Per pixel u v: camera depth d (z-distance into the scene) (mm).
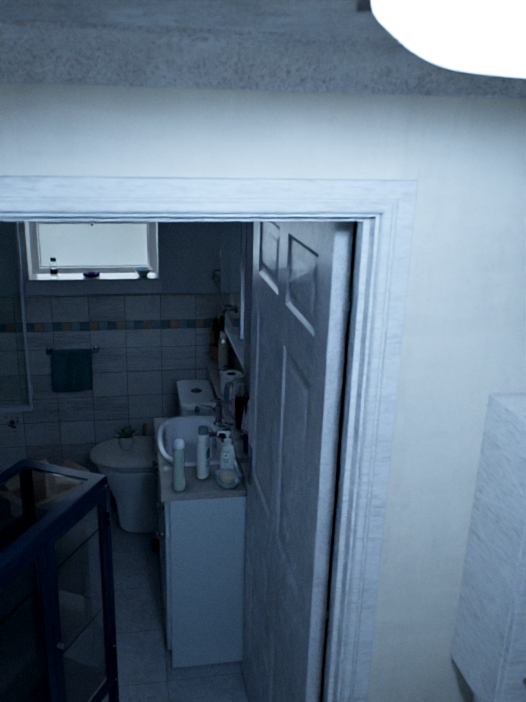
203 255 3915
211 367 3836
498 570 1351
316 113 1142
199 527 2678
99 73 1059
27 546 1958
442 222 1239
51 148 1091
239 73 1091
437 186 1216
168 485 2671
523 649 1326
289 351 1827
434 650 1561
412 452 1383
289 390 1847
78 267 3952
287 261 1819
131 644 2994
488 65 460
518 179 1237
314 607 1682
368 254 1260
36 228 3842
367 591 1454
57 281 3813
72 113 1080
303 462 1724
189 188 1129
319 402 1547
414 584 1491
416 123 1174
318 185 1163
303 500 1746
